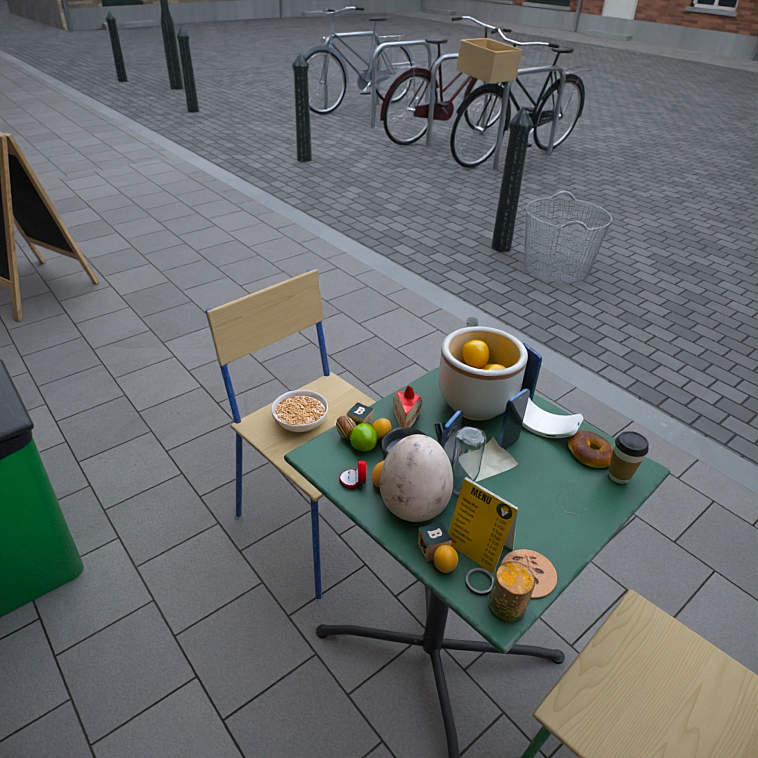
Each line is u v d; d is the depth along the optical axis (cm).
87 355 280.4
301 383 267.0
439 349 292.1
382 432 126.9
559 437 129.6
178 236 393.9
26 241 346.4
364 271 358.3
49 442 231.8
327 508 209.0
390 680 160.4
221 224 411.8
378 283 346.3
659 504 213.9
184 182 481.2
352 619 174.8
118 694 154.8
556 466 124.8
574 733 106.8
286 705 154.2
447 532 104.6
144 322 305.5
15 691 154.1
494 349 140.3
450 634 171.7
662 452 236.3
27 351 281.9
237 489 193.5
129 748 144.2
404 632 171.9
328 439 129.8
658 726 107.9
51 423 240.8
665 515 209.8
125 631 169.4
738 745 105.1
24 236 342.5
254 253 375.0
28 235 340.3
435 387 145.9
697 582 187.4
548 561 104.8
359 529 201.9
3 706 150.8
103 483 215.3
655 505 213.5
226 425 242.9
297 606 177.8
